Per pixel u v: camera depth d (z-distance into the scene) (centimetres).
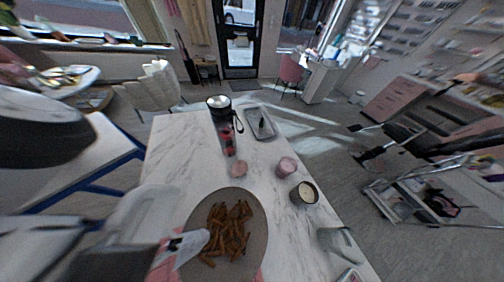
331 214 38.7
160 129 51.1
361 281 28.7
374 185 121.9
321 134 197.2
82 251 11.3
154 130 50.4
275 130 57.8
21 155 10.5
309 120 218.2
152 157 42.6
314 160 160.1
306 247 32.4
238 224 30.7
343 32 285.1
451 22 164.1
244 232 31.0
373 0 224.5
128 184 111.4
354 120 240.2
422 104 202.1
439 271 102.2
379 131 227.2
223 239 29.1
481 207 71.6
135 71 196.7
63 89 119.9
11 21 132.5
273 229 33.9
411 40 197.5
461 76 144.6
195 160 44.2
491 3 140.8
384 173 162.6
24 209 32.7
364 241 108.3
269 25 225.5
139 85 114.3
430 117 197.8
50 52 151.6
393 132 125.8
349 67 274.9
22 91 11.7
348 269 29.8
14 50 148.0
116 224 15.0
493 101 135.8
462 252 114.1
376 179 154.3
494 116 134.2
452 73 172.1
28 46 149.2
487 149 142.2
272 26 228.6
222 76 268.3
